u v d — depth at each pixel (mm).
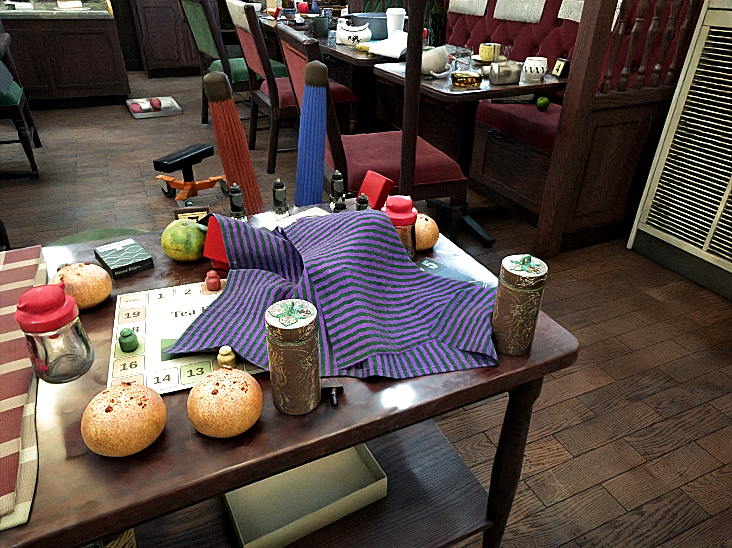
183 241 857
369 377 651
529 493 1162
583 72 1718
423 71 1890
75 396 620
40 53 3703
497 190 2450
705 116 1771
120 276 844
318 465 1005
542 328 743
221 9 5304
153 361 667
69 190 2606
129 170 2861
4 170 2822
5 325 718
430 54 1864
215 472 530
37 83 3775
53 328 593
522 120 2253
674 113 1861
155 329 724
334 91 2807
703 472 1221
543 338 724
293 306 561
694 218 2003
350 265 711
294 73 1801
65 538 484
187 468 534
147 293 801
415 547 874
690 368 1528
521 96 2482
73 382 640
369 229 761
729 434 1320
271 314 553
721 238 1805
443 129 2754
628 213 2187
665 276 1968
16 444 546
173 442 562
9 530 479
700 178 1827
